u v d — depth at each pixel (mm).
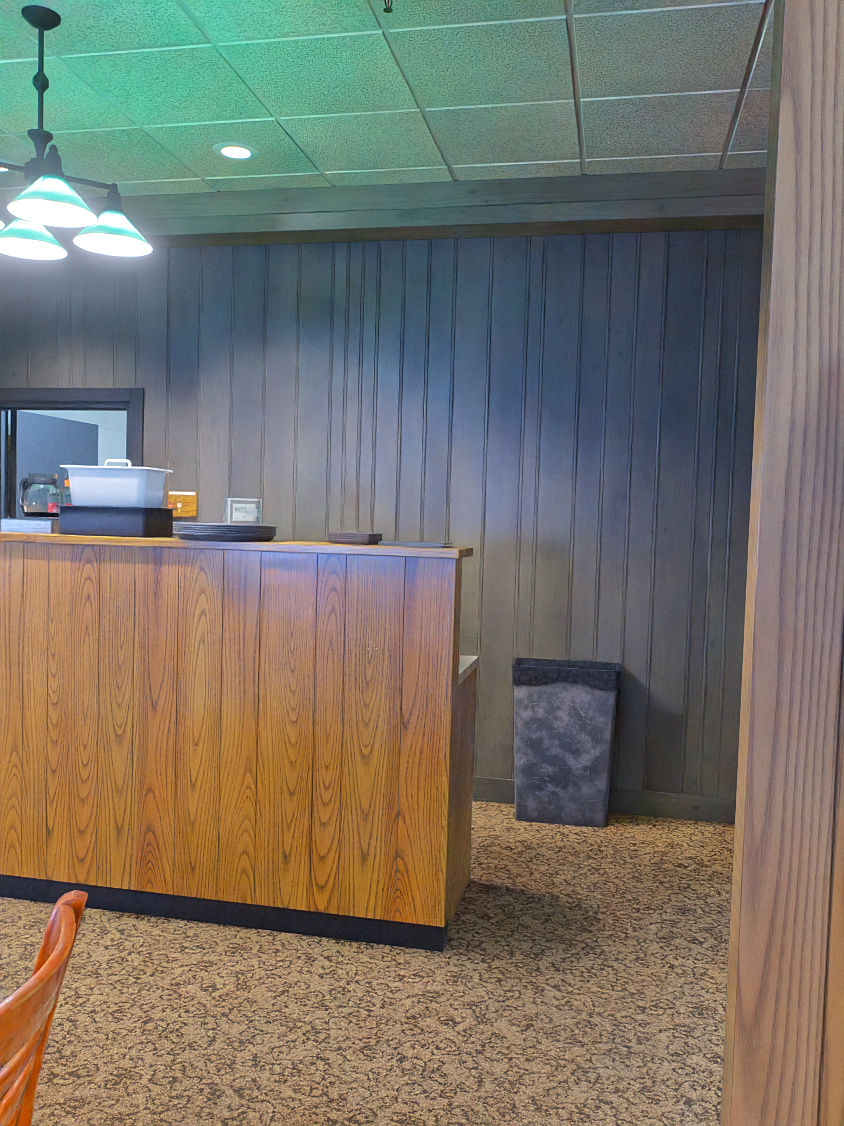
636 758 4674
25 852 3416
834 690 1975
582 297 4625
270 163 4355
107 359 5163
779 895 2017
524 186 4442
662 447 4580
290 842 3203
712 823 4587
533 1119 2275
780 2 1983
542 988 2916
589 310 4621
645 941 3266
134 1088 2351
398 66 3385
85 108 3815
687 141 3969
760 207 4237
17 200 2818
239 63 3395
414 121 3849
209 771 3252
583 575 4686
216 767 3246
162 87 3606
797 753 1996
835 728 1978
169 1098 2315
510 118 3792
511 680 4785
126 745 3313
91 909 3394
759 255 4448
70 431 5976
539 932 3313
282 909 3252
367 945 3173
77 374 5205
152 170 4489
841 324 1939
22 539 3340
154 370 5109
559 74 3408
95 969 2953
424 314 4791
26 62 3434
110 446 6886
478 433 4762
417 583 3070
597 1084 2425
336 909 3180
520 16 3025
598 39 3154
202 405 5061
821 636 1975
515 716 4500
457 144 4071
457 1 2947
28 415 5569
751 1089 2047
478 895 3623
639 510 4616
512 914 3457
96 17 3106
